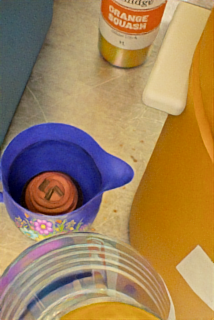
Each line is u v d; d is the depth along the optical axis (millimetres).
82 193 471
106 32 562
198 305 356
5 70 455
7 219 492
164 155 330
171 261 356
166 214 335
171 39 293
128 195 521
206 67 238
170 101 272
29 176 488
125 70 607
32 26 519
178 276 357
